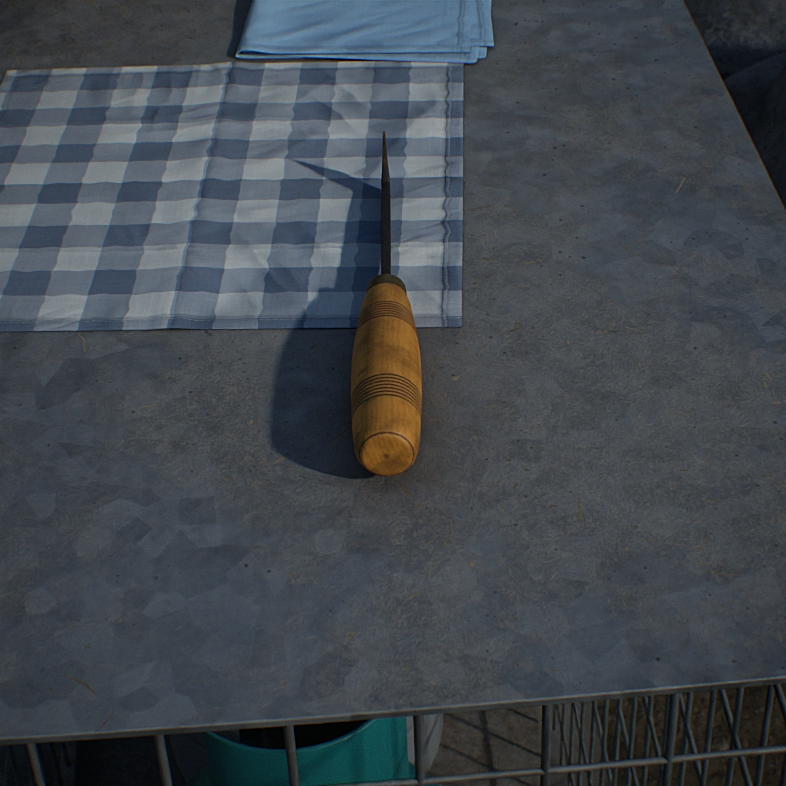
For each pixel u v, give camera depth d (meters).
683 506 0.731
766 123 2.572
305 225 0.909
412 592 0.697
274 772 1.212
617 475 0.748
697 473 0.748
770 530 0.718
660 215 0.908
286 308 0.851
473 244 0.892
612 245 0.887
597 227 0.900
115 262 0.888
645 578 0.699
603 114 0.993
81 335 0.841
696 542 0.714
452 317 0.841
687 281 0.860
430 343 0.827
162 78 1.043
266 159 0.963
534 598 0.692
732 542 0.713
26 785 1.894
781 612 0.681
